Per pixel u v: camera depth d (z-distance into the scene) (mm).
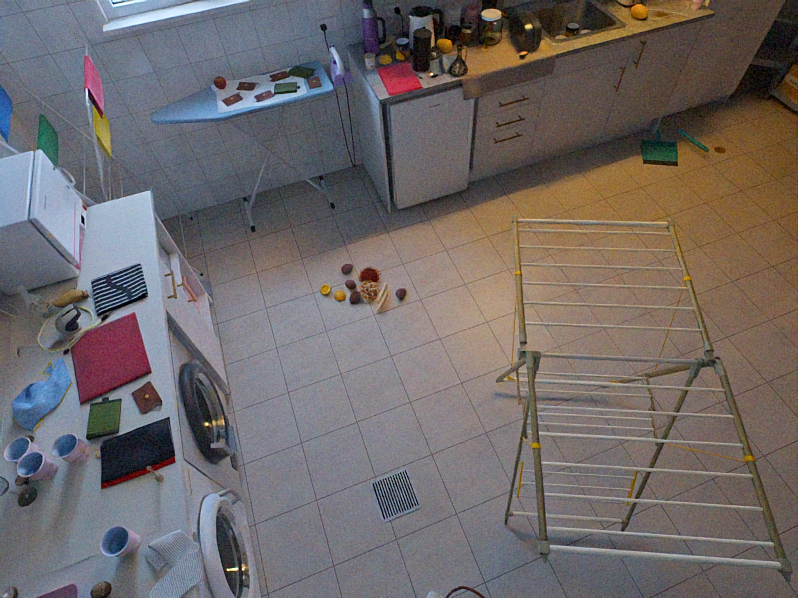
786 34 4019
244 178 3442
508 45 2893
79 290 1931
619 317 2853
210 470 2000
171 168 3185
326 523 2286
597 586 2099
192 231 3385
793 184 3403
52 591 1355
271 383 2705
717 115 3864
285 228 3365
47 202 1871
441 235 3270
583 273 3043
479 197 3457
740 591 2068
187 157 3165
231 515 1957
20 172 1890
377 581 2144
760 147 3632
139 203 2258
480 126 3092
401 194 3256
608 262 3084
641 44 3047
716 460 2374
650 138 3741
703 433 2451
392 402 2613
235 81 2834
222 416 2301
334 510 2317
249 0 2540
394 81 2722
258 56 2839
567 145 3620
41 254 1869
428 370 2711
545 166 3611
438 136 2987
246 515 2321
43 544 1446
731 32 3353
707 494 2289
